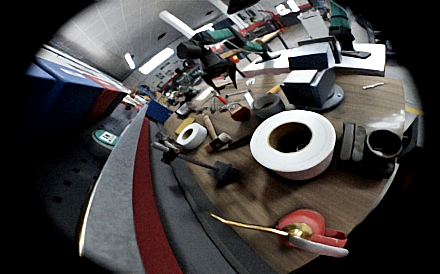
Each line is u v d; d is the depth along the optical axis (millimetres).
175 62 7744
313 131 173
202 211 247
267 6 4031
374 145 132
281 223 131
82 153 165
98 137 154
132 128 212
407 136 115
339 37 221
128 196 67
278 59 603
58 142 125
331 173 185
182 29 3184
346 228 96
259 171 299
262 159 206
